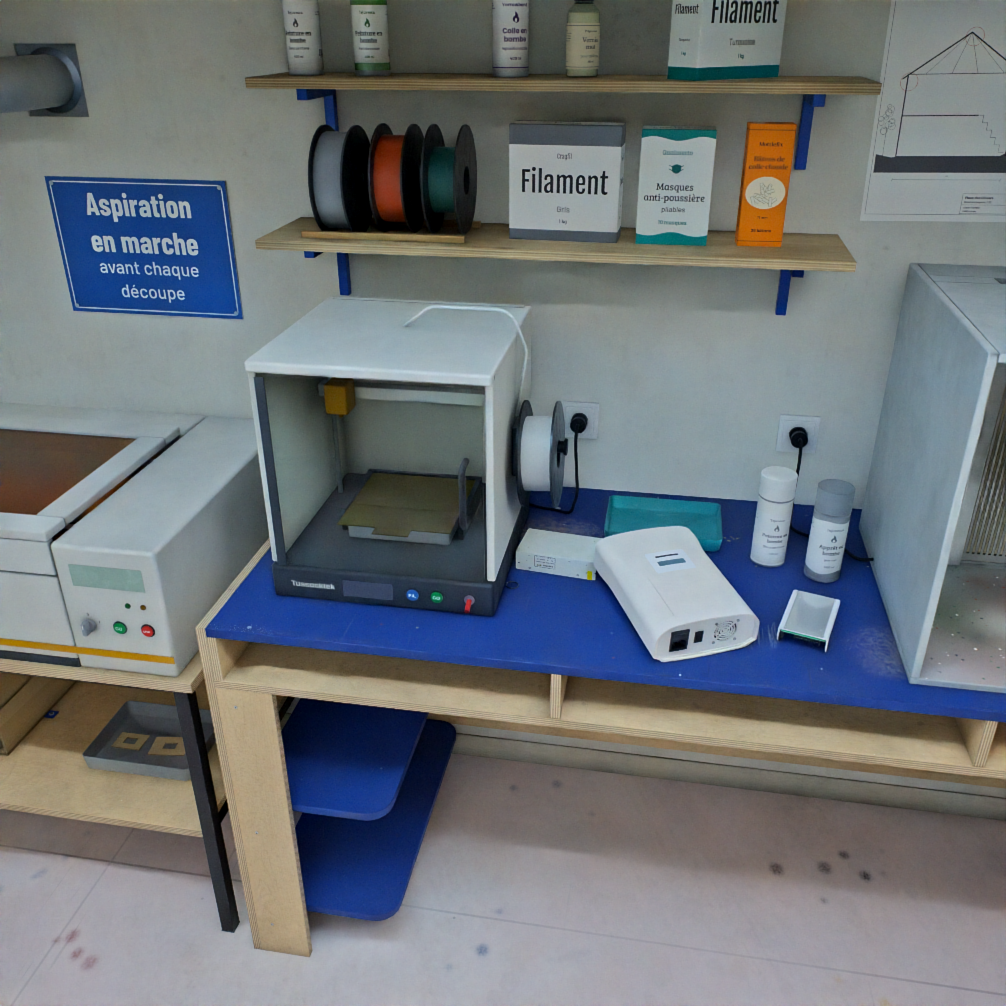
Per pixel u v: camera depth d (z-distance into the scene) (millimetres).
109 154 2016
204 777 1895
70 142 2019
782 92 1561
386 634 1658
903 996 1964
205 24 1863
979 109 1697
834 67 1708
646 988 1981
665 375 2023
